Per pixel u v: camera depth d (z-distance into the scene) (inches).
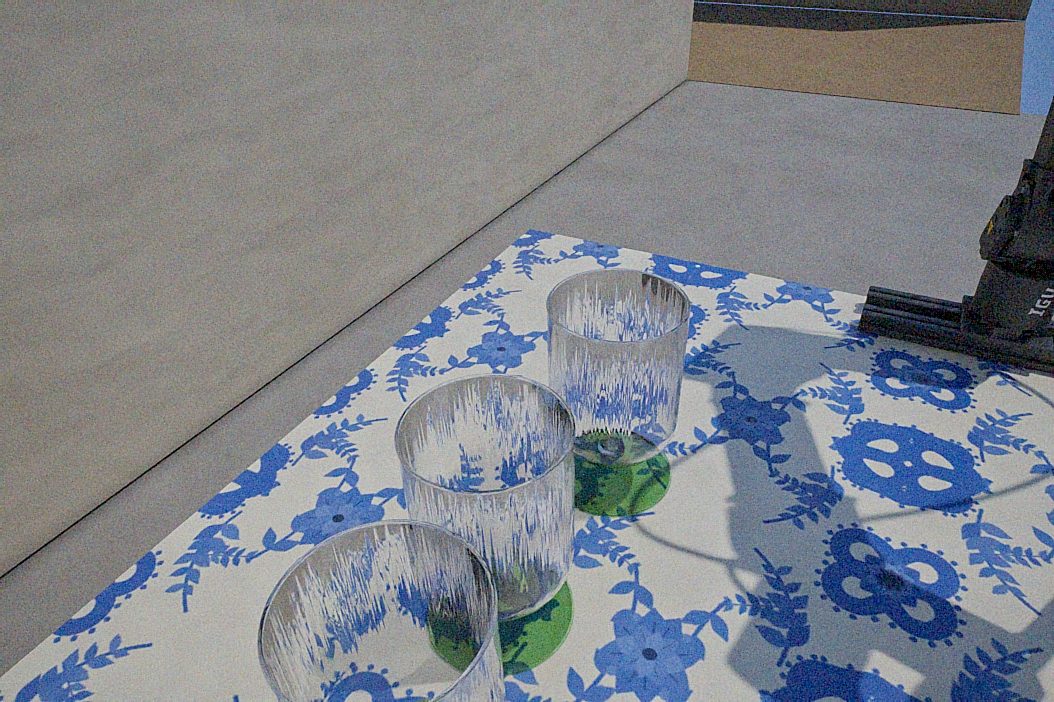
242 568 18.92
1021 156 122.11
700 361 25.73
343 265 81.74
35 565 57.80
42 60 49.63
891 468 21.10
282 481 21.50
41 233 52.55
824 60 177.31
